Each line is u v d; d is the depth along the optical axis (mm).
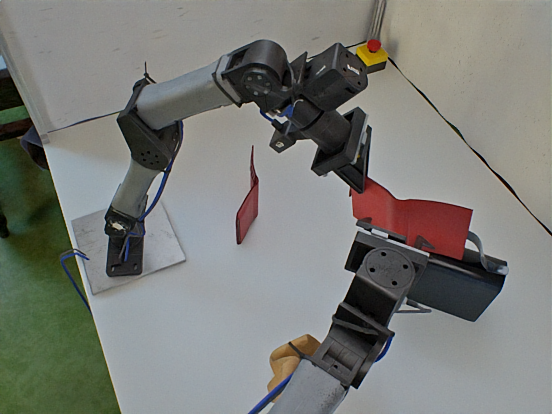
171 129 853
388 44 1559
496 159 1303
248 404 971
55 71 1247
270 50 682
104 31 1221
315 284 1122
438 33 1348
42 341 1909
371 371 1014
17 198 2286
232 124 1399
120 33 1245
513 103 1197
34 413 1761
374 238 705
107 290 1101
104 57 1273
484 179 1309
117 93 1372
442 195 1275
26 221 2217
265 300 1097
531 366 1028
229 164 1316
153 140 811
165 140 836
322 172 774
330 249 1176
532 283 1138
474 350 1045
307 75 696
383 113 1439
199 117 1411
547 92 1100
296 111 722
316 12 1452
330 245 1182
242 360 1020
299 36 1489
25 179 2350
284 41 1484
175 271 1132
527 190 1242
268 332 1056
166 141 837
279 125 801
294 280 1127
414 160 1340
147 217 1202
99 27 1208
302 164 1322
